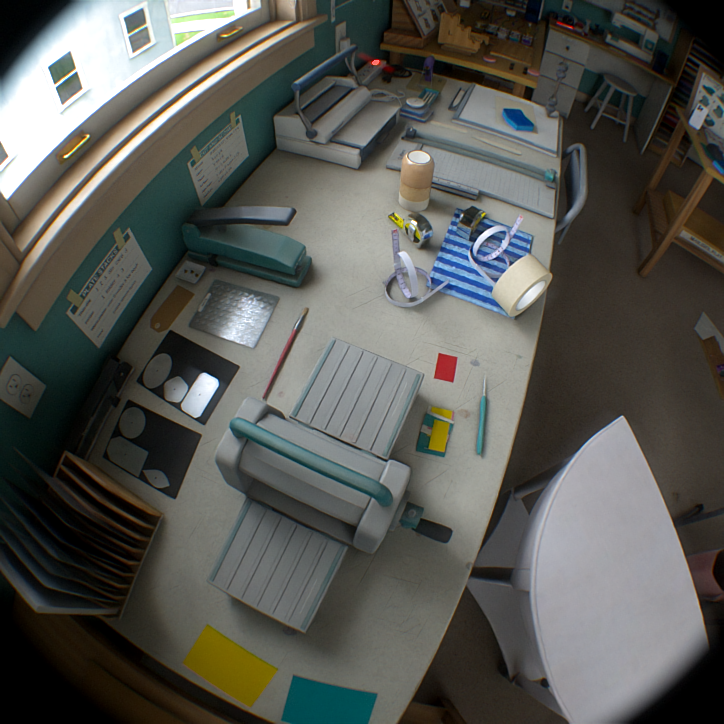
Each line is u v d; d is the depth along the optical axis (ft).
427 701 3.183
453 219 2.931
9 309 1.337
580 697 1.370
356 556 1.898
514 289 2.281
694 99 4.061
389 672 1.592
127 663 1.473
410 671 1.594
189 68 2.222
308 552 1.701
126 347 2.408
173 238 2.647
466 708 3.108
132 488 1.992
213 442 2.152
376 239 2.833
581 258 6.024
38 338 1.703
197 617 1.682
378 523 1.476
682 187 7.494
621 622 1.581
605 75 7.190
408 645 1.669
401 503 1.583
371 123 3.259
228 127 2.674
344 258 2.748
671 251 6.312
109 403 2.193
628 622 1.574
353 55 3.082
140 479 2.018
